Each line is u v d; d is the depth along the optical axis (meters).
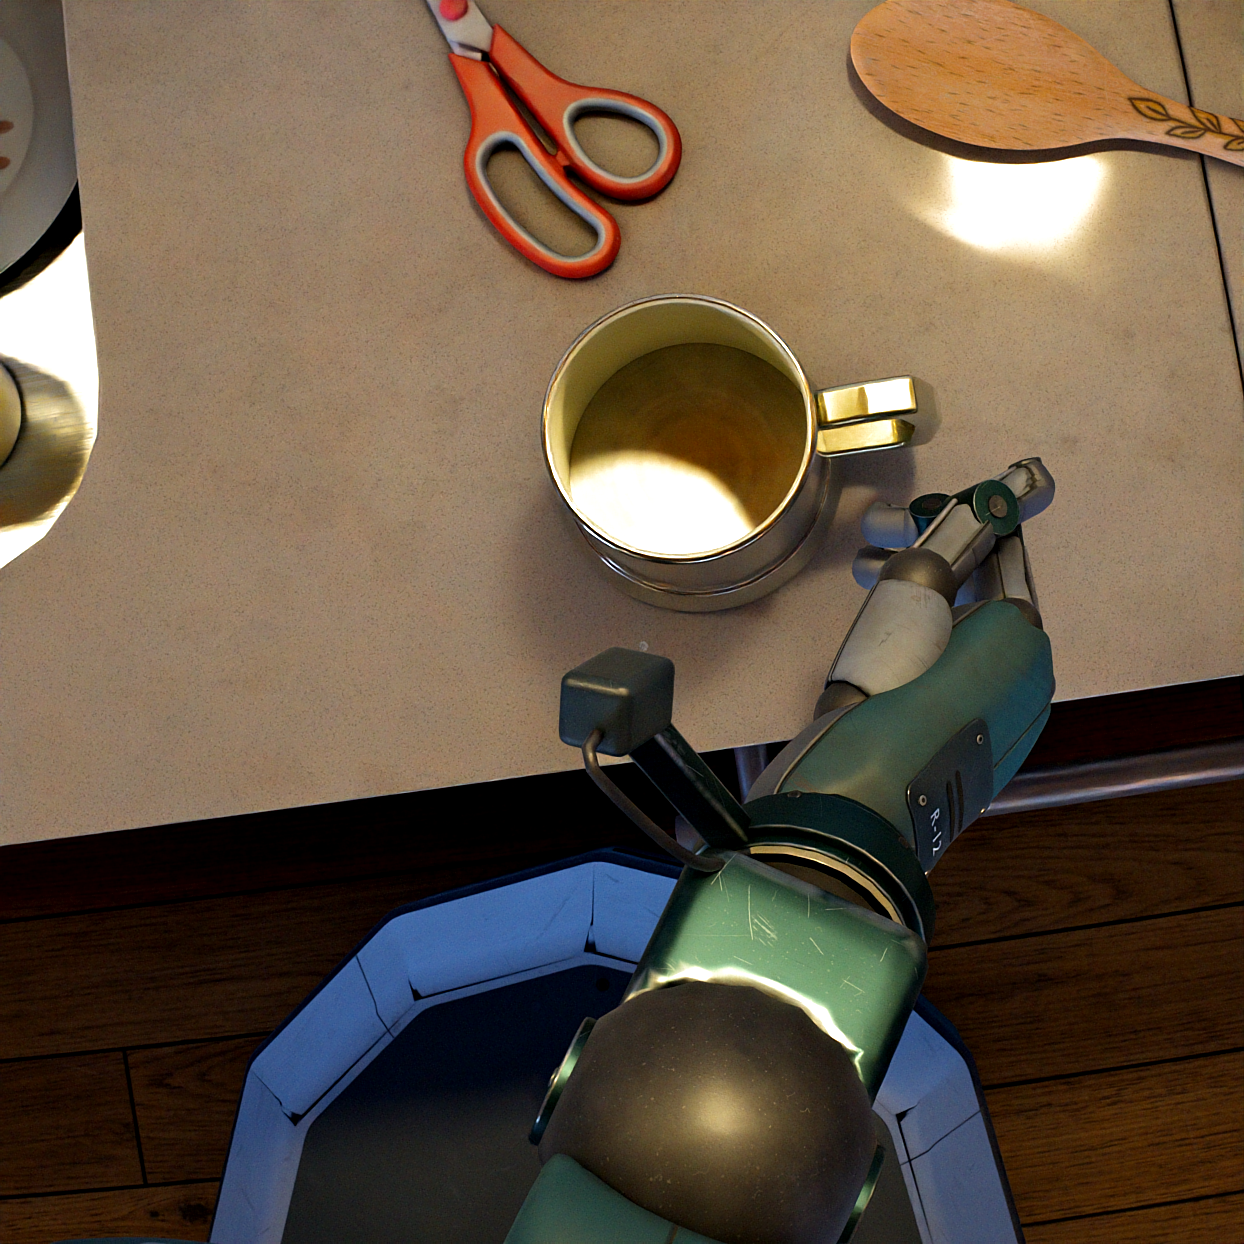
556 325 0.822
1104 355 0.804
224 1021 1.701
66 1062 1.711
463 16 0.821
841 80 0.816
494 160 0.826
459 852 1.690
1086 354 0.805
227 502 0.830
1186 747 1.019
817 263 0.814
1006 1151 1.646
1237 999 1.635
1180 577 0.799
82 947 1.713
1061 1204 1.641
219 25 0.837
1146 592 0.800
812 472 0.725
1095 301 0.805
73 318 1.091
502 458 0.822
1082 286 0.806
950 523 0.620
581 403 0.796
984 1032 1.651
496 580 0.820
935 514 0.664
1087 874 1.648
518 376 0.822
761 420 0.812
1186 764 1.015
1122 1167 1.638
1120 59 0.807
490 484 0.822
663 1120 0.461
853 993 0.515
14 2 1.084
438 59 0.829
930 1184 1.403
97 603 0.833
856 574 0.690
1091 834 1.649
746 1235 0.459
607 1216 0.449
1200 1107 1.635
